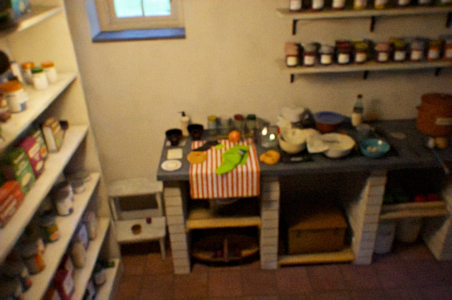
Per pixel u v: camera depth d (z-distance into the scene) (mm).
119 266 2698
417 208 2577
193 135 2574
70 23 2416
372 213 2513
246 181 2290
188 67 2573
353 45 2448
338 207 3080
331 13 2196
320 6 2216
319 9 2225
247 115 2667
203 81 2622
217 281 2650
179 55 2533
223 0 2381
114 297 2546
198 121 2761
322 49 2342
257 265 2765
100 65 2548
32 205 1533
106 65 2549
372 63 2396
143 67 2563
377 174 2370
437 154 2339
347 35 2506
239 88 2654
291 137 2448
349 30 2491
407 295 2487
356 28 2487
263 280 2642
